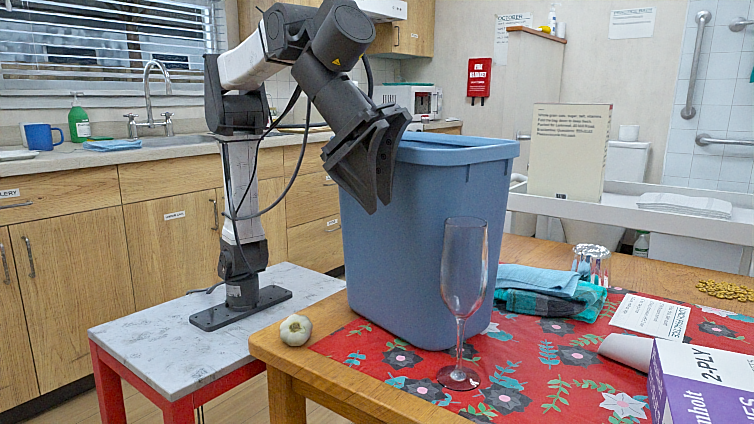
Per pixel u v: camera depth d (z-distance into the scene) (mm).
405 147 614
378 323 747
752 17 2640
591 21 3130
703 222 1054
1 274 1468
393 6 3092
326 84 568
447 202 609
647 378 603
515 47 2617
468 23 3636
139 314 897
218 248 2104
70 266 1624
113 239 1728
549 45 2995
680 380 501
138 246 1807
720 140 2777
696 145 2908
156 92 2352
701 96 2847
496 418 547
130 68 2273
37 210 1521
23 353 1548
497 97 3610
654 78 2979
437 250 629
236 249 834
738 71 2721
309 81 572
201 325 837
